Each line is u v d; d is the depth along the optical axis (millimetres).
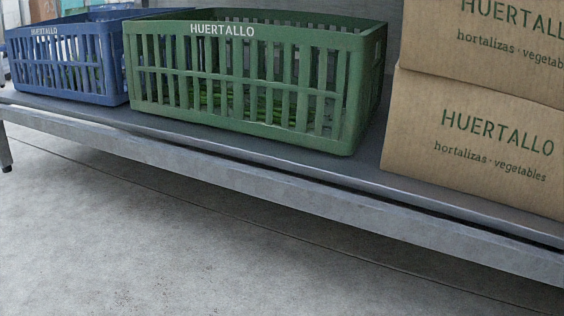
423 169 407
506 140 322
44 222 785
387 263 609
